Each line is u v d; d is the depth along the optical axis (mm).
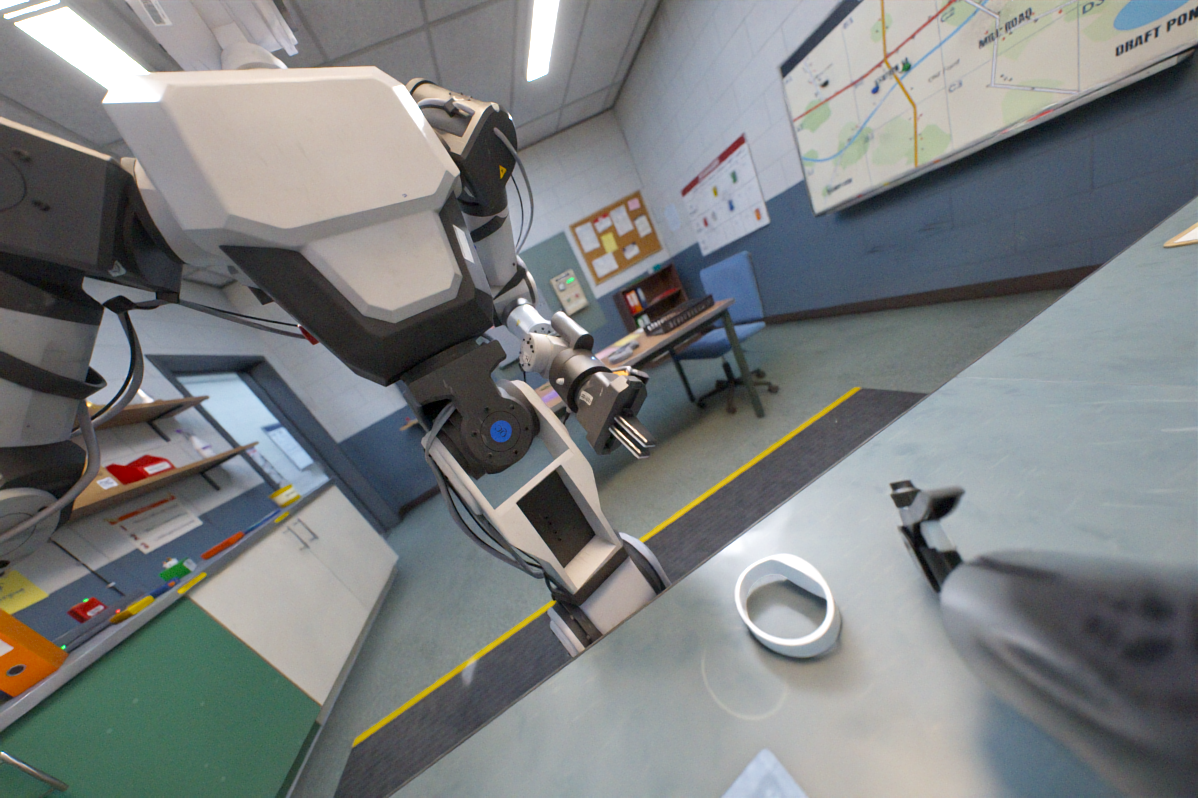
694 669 258
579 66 2747
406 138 331
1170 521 201
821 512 324
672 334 1592
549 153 3518
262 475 2281
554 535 478
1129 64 1172
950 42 1475
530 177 3510
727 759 205
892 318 2148
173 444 1870
